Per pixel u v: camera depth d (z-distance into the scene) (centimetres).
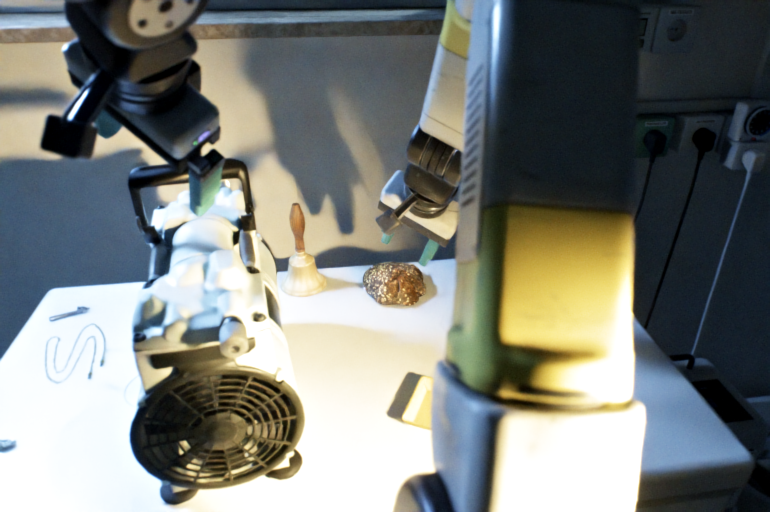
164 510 62.0
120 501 62.9
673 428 72.3
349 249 124.1
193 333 52.9
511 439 25.2
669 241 136.2
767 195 133.8
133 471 66.4
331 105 108.0
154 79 37.4
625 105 27.5
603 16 27.6
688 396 77.3
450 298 97.4
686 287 144.3
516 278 26.4
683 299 146.2
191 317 54.2
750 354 160.5
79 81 43.4
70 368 81.8
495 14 28.0
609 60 27.5
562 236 26.7
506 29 27.4
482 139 28.1
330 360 83.5
